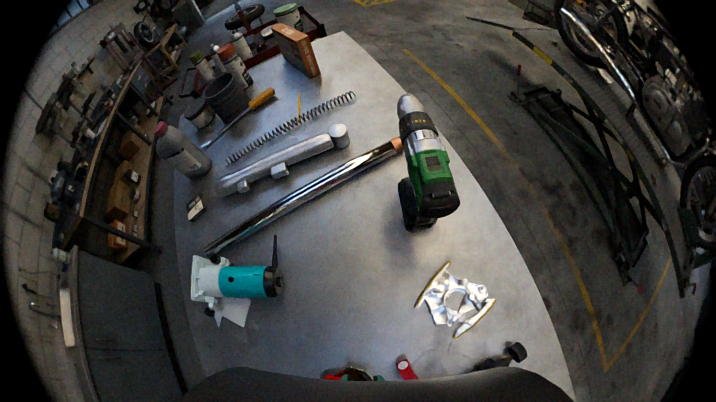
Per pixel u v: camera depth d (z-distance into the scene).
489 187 1.404
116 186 1.423
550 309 1.079
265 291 0.433
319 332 0.450
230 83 0.594
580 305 1.034
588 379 0.816
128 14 1.603
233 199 0.591
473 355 0.392
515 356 0.349
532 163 1.419
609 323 0.917
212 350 0.455
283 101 0.698
